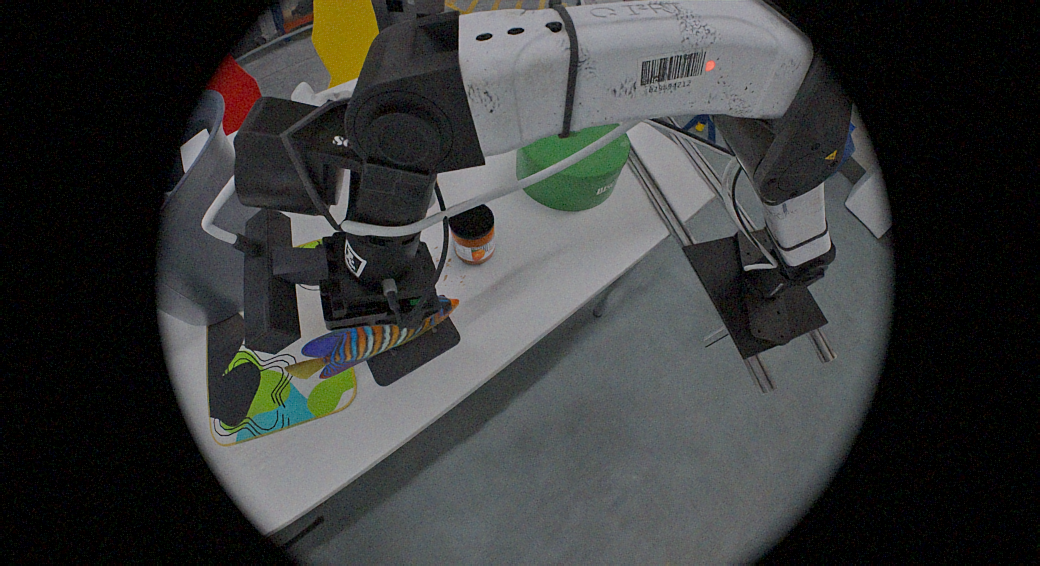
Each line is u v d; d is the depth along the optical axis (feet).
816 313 1.549
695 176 2.120
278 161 0.561
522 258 1.700
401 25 0.523
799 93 0.459
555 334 4.007
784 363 3.980
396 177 0.533
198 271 1.113
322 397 1.282
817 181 0.668
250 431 1.179
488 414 3.497
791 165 0.614
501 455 3.300
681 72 0.493
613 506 3.106
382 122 0.456
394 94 0.445
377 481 3.077
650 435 3.479
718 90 0.523
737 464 3.342
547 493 3.142
